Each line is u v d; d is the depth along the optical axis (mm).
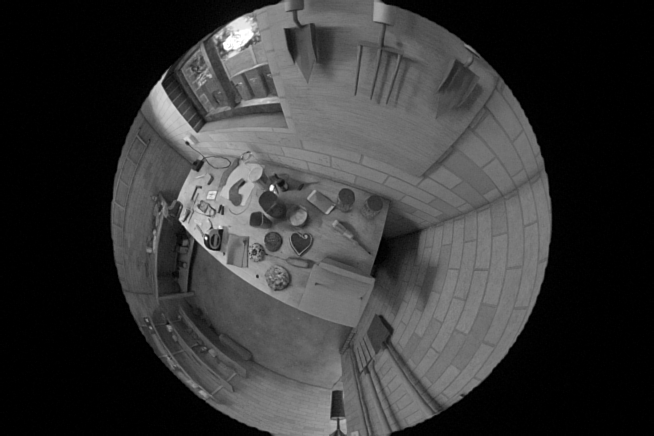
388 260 1117
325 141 367
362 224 564
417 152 270
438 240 545
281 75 169
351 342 980
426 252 619
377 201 475
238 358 863
